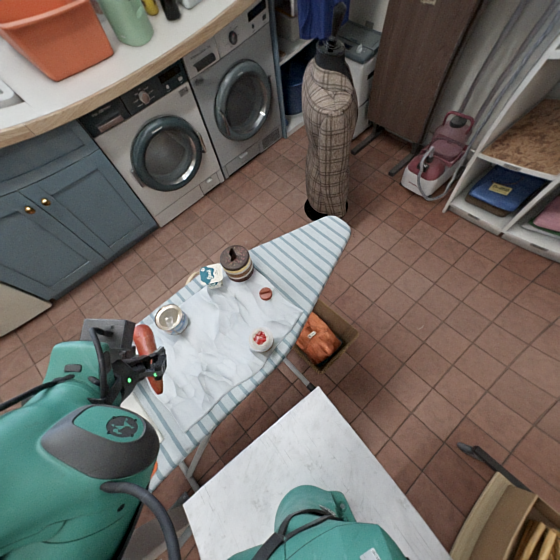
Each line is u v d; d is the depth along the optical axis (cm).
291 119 255.3
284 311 86.4
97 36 149.4
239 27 177.5
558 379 153.3
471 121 177.7
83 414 35.8
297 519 46.7
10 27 135.8
